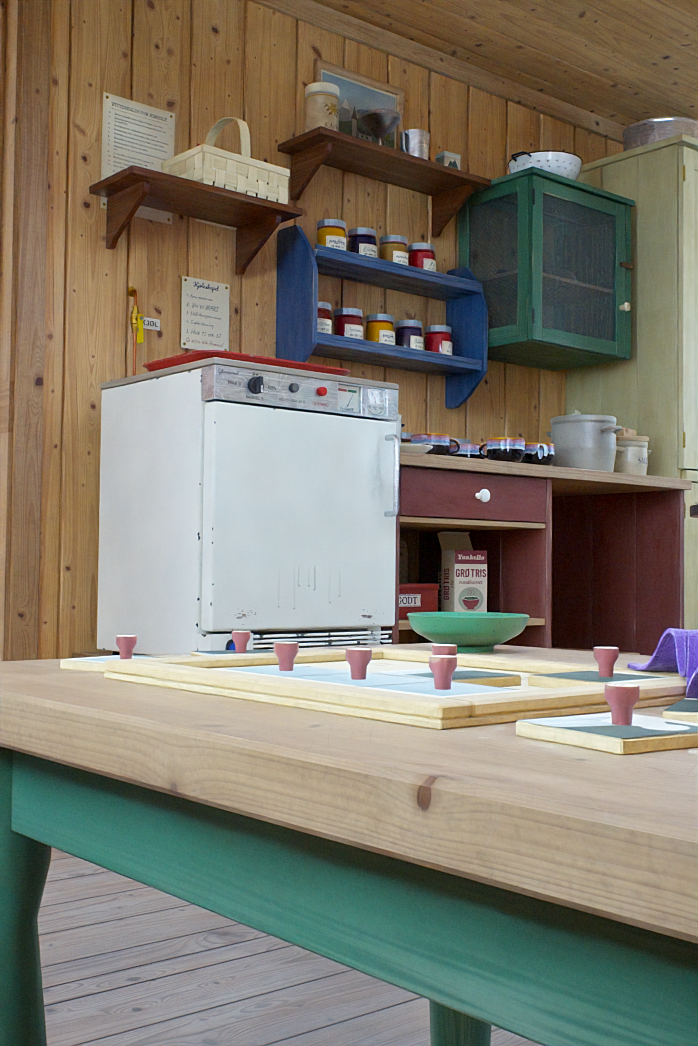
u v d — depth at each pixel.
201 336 3.191
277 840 0.542
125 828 0.646
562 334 3.656
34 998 0.765
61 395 2.937
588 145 4.282
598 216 3.796
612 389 4.007
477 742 0.471
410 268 3.474
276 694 0.594
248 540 2.552
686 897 0.314
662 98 4.137
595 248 4.082
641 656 0.969
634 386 3.939
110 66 3.040
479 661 0.779
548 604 3.296
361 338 3.403
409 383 3.688
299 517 2.642
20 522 2.837
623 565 3.866
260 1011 1.535
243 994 1.596
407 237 3.697
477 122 3.912
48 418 2.907
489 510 3.152
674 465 3.810
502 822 0.365
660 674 0.673
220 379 2.515
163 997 1.581
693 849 0.313
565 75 3.955
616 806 0.345
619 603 3.873
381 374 3.618
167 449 2.640
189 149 3.197
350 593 2.732
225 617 2.509
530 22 3.575
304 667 0.698
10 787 0.754
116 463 2.813
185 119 3.186
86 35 2.998
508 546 3.404
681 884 0.316
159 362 2.718
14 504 2.829
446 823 0.383
